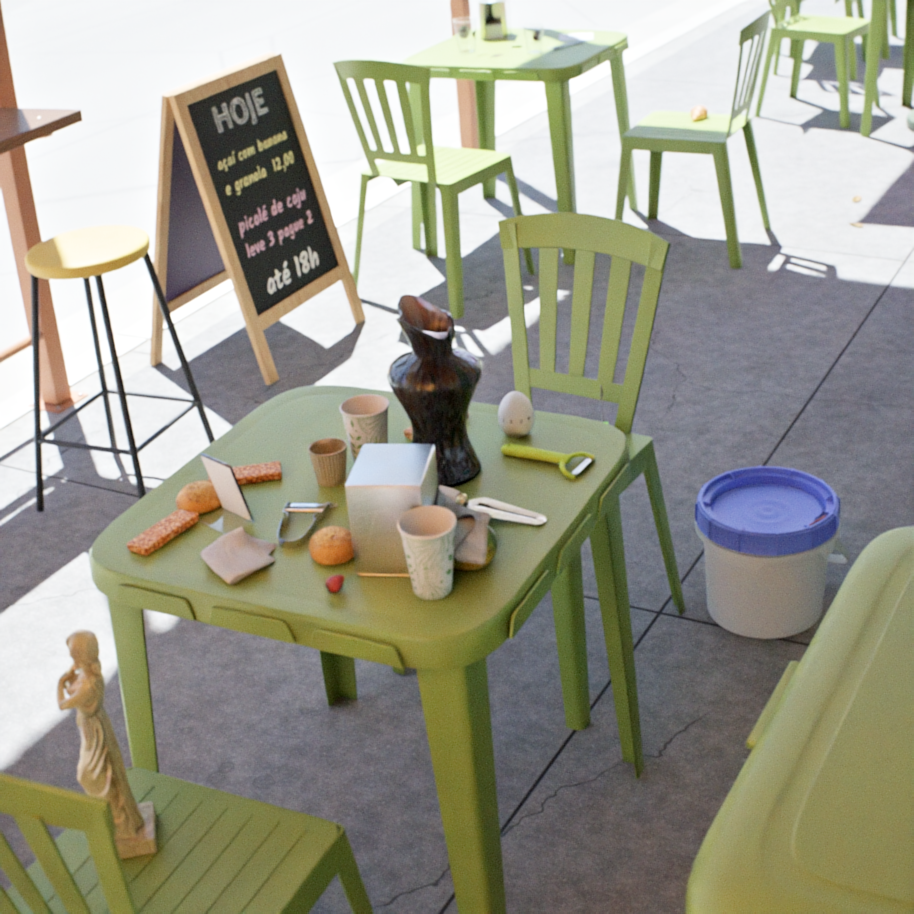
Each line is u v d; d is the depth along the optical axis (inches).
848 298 187.80
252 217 174.40
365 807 106.35
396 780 108.88
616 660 104.36
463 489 89.55
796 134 260.28
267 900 73.98
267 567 82.94
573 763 109.20
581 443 93.92
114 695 120.89
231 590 81.00
